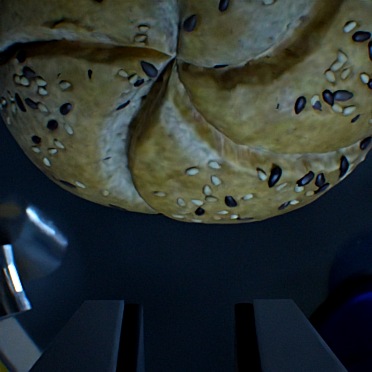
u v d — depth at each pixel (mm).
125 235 287
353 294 274
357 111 207
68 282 300
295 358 90
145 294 296
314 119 205
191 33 198
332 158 221
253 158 216
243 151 215
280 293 285
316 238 274
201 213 226
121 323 98
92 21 201
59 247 294
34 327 312
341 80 201
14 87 220
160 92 210
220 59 200
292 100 202
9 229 295
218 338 298
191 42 200
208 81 203
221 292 290
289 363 89
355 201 265
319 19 199
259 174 215
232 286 288
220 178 216
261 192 220
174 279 291
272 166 217
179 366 307
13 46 222
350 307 274
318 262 277
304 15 200
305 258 278
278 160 218
